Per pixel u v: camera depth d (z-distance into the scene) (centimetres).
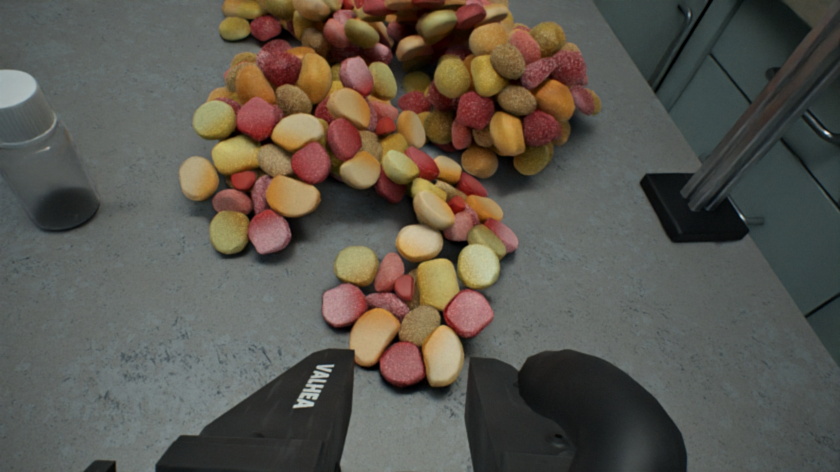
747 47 82.9
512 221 37.1
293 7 39.2
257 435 12.8
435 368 27.4
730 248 38.7
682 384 31.2
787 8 76.0
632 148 44.2
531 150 36.9
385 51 39.0
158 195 33.8
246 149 32.4
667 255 37.3
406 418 27.5
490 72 34.7
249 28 44.7
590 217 38.5
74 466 23.9
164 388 26.5
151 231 32.1
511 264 34.7
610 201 39.9
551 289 34.0
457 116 35.5
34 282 28.9
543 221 37.5
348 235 34.2
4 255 29.7
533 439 14.5
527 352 30.9
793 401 31.6
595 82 49.5
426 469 26.1
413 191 32.2
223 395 26.8
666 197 39.3
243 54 39.7
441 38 41.4
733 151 35.0
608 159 42.9
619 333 32.7
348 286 29.9
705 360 32.4
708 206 38.9
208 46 44.0
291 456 11.9
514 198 38.5
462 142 37.8
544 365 5.3
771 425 30.4
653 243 37.9
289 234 31.1
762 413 30.8
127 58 41.5
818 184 72.8
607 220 38.6
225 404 26.5
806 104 31.5
